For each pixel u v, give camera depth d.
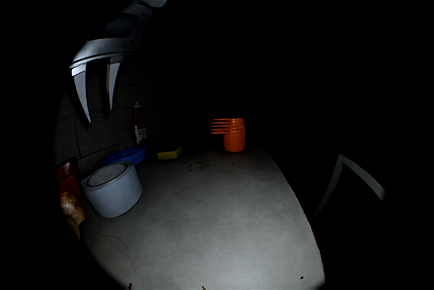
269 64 0.635
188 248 0.055
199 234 0.071
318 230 0.461
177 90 0.753
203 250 0.055
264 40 0.630
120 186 0.078
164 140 0.658
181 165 0.227
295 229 0.059
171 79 0.648
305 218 0.066
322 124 0.771
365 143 0.421
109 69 0.053
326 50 0.336
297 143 0.913
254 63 0.777
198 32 0.725
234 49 0.761
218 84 0.922
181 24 0.483
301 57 0.599
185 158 0.271
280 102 0.845
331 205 0.451
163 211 0.095
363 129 0.476
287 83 0.652
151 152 0.348
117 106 0.283
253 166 0.203
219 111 1.003
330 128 0.745
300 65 0.551
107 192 0.059
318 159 0.797
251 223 0.080
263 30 0.581
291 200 0.098
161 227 0.072
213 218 0.091
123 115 0.328
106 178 0.102
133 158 0.213
